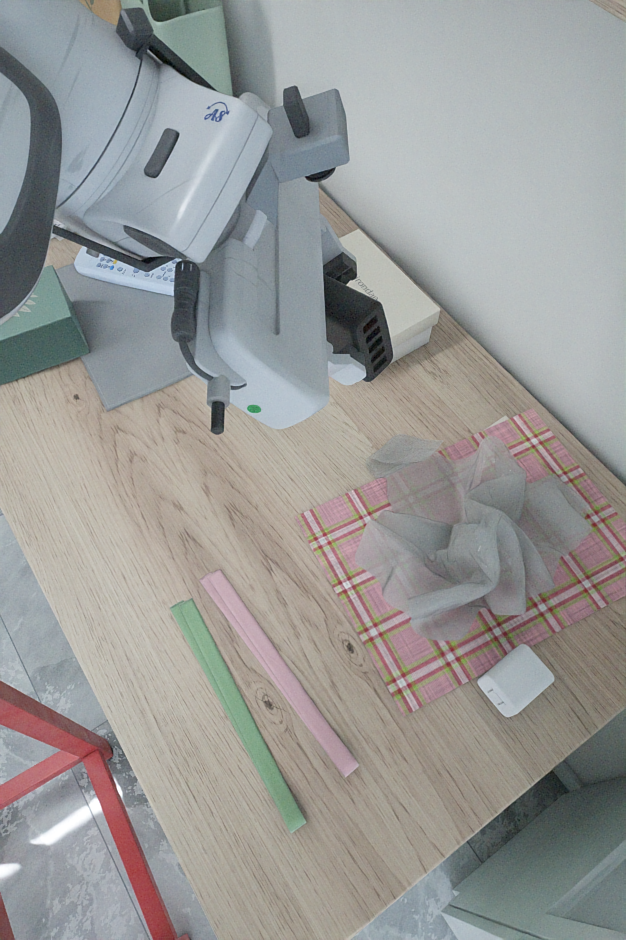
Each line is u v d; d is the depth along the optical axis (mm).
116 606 712
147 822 1397
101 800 1294
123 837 1264
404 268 974
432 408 835
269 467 794
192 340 322
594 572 728
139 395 839
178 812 619
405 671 677
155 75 297
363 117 878
